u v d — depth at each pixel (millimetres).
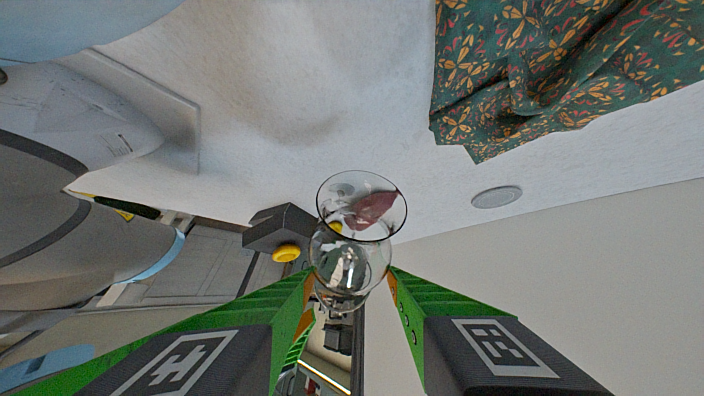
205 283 2329
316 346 1933
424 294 84
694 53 166
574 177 339
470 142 213
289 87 207
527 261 434
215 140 282
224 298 2388
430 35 165
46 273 198
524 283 424
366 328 719
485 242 514
